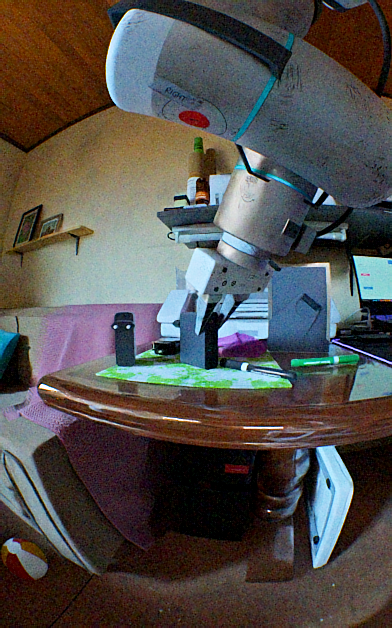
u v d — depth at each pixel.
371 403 0.153
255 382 0.246
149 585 0.268
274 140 0.100
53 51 0.505
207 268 0.224
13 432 0.264
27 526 0.360
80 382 0.237
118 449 0.426
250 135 0.102
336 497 0.292
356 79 0.054
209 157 1.004
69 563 0.276
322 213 0.583
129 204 1.173
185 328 0.333
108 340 0.705
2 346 0.771
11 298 1.455
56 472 0.264
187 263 1.093
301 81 0.060
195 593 0.249
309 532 0.430
